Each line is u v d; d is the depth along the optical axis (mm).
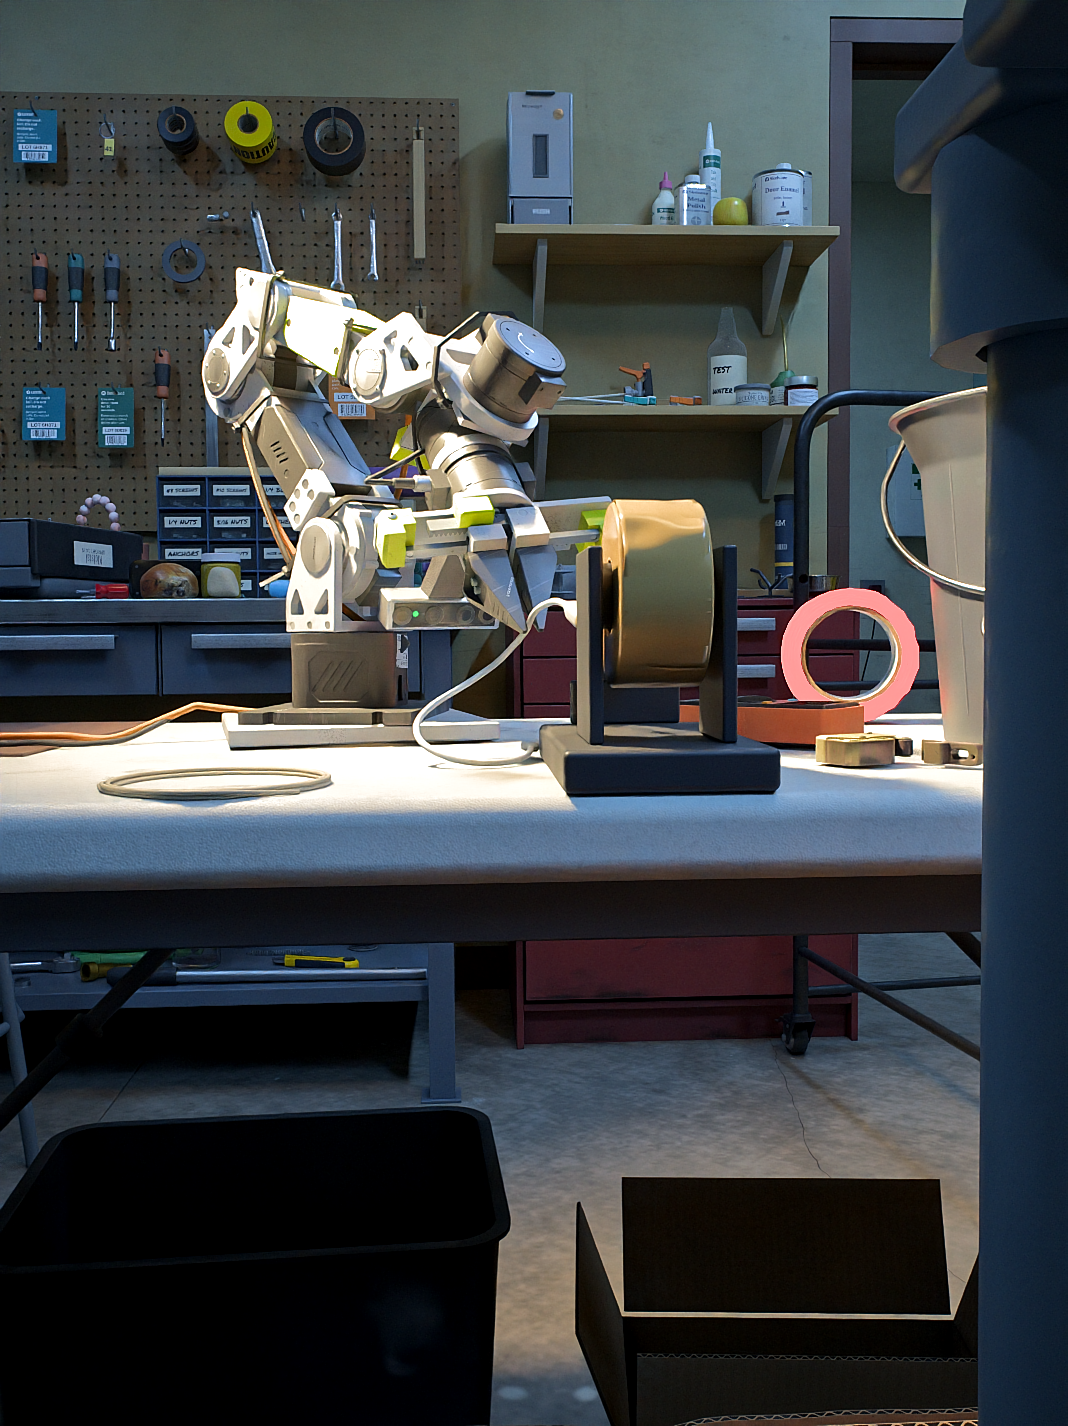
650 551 670
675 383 3005
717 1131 2173
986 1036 210
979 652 865
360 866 649
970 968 3204
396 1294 955
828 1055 2557
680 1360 923
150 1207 1192
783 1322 1189
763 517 3032
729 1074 2452
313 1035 2713
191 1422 948
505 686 3020
